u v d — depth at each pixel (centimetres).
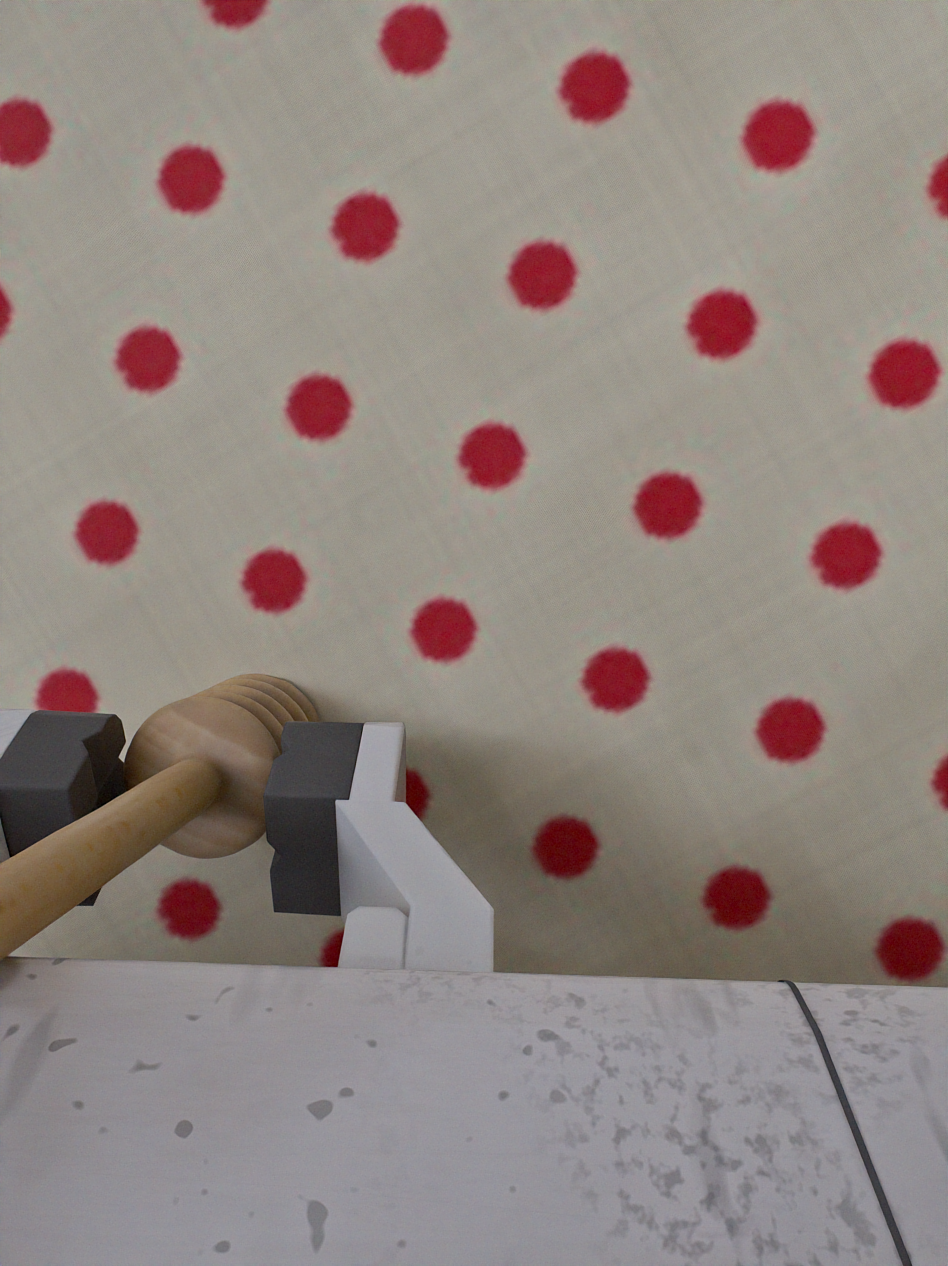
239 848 12.9
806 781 14.9
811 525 14.5
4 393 15.1
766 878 15.0
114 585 15.3
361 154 14.5
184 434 15.0
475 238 14.5
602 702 15.0
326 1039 7.6
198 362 14.9
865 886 14.9
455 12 14.2
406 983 8.1
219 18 14.4
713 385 14.4
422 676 15.1
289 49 14.4
